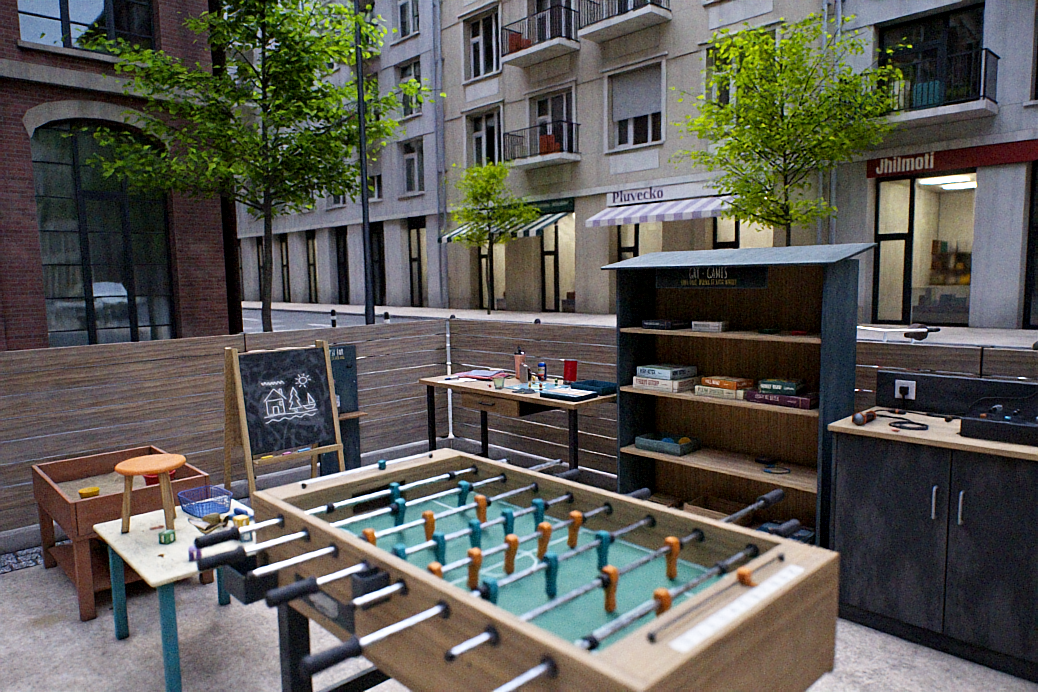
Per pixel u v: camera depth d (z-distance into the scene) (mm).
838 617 3066
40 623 3149
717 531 1773
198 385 4639
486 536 2047
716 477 4041
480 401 4564
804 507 3674
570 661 1183
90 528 3136
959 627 2703
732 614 1308
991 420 2650
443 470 2463
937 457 2706
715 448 4029
